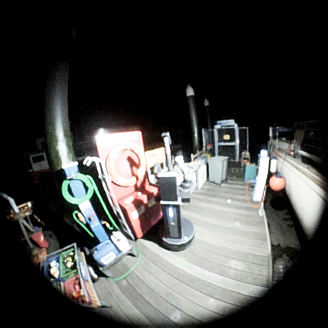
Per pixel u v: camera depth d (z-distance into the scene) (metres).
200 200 2.404
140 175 1.621
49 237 1.135
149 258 1.119
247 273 0.588
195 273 0.818
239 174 3.342
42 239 0.868
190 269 0.887
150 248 1.297
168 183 1.014
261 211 1.388
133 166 1.623
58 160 0.899
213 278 0.694
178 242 1.156
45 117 0.732
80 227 1.094
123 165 1.473
